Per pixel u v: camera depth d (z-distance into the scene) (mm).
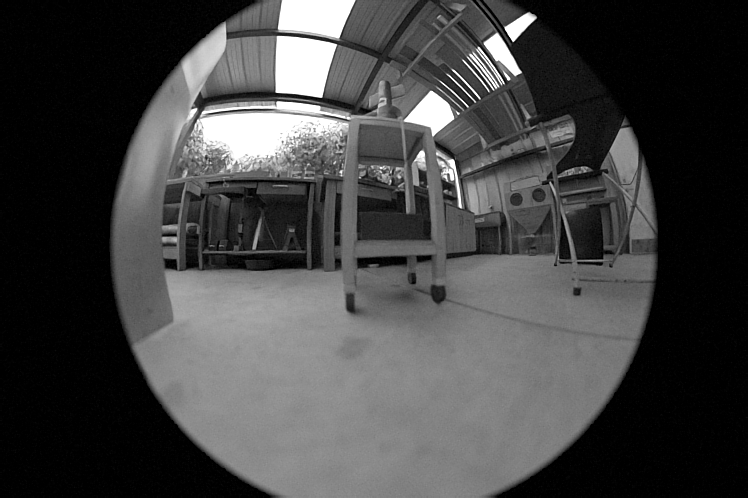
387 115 508
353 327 304
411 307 421
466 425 59
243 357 126
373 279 846
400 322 329
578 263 515
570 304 181
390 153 646
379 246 405
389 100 538
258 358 139
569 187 1082
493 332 220
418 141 518
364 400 112
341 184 1144
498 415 55
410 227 482
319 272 1052
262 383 96
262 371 117
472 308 368
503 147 2201
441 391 117
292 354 178
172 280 240
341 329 291
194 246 655
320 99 1634
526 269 753
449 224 2028
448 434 54
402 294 556
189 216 734
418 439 56
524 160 1842
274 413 61
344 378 148
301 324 288
